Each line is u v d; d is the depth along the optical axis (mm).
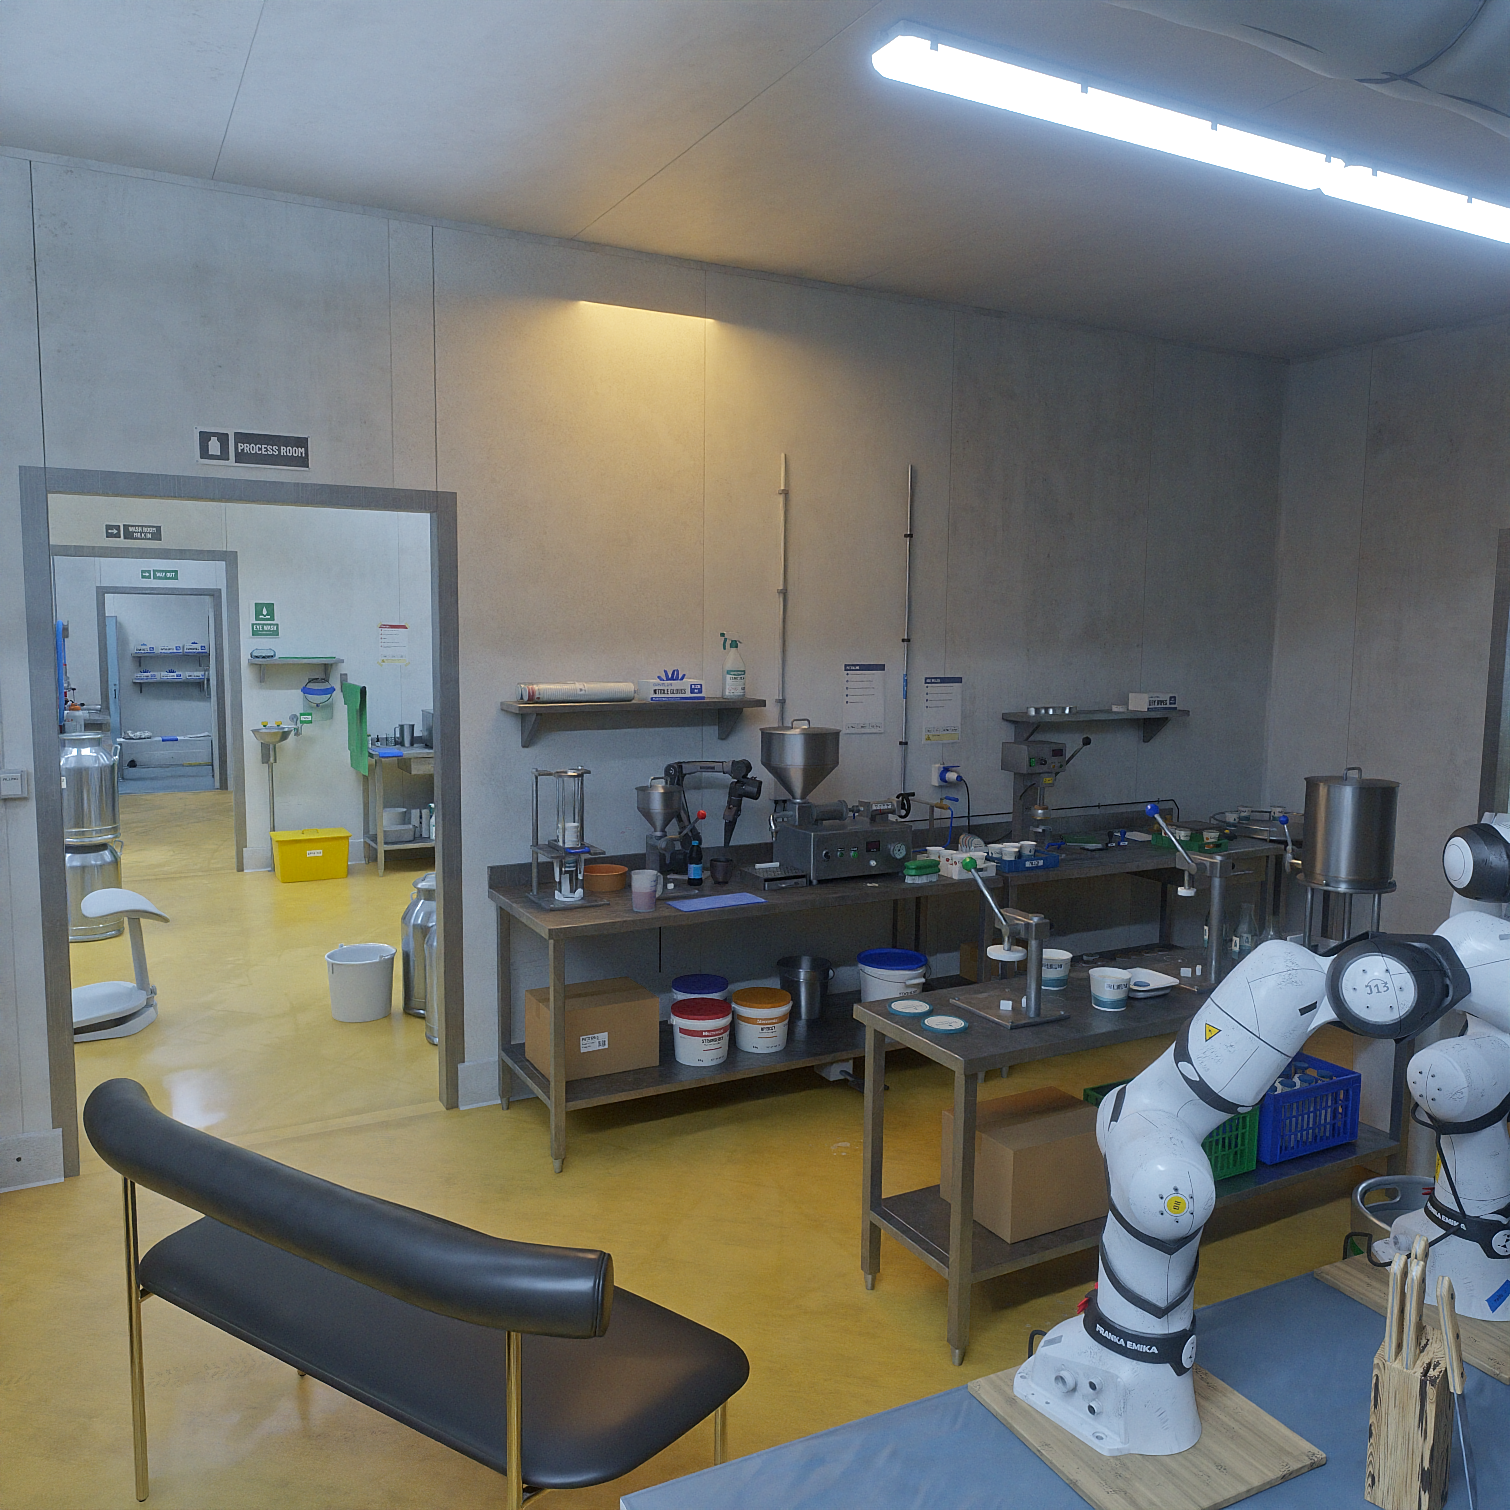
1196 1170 1353
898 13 2798
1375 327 5663
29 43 2997
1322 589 6247
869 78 3134
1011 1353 3104
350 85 3212
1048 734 5830
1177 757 6256
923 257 4662
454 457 4378
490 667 4515
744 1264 3518
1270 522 6413
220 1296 2431
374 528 9031
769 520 5007
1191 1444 1451
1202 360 6069
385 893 8180
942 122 3404
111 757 6948
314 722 8963
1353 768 3671
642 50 2995
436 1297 1883
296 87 3228
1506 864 1592
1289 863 3871
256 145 3630
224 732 12836
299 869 8491
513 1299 1840
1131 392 5869
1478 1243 1732
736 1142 4340
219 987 6073
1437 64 2008
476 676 4494
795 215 4198
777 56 3018
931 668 5467
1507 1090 1692
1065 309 5406
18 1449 2704
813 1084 4893
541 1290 1837
